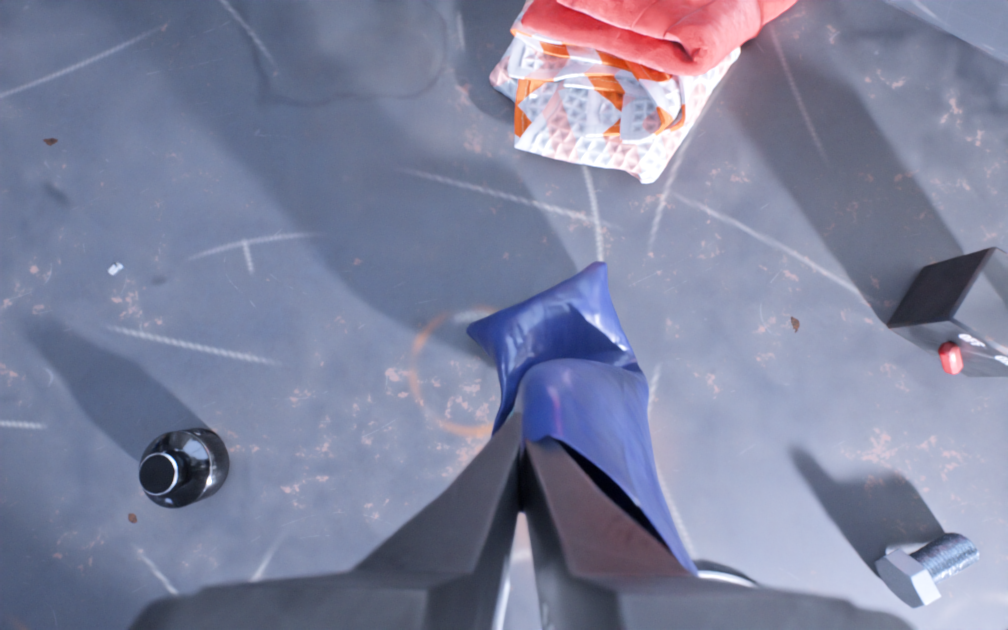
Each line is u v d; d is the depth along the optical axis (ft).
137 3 1.312
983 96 1.140
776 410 1.105
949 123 1.140
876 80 1.161
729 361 1.122
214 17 1.293
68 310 1.243
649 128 1.079
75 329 1.236
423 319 1.179
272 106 1.258
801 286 1.127
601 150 1.111
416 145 1.222
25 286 1.257
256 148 1.250
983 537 1.053
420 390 1.164
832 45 1.176
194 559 1.162
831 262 1.128
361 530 1.142
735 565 1.080
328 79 1.255
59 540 1.188
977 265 0.943
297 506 1.157
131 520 1.181
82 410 1.215
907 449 1.079
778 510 1.085
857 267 1.123
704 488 1.100
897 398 1.091
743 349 1.123
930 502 1.066
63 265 1.255
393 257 1.199
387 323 1.184
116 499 1.188
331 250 1.211
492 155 1.206
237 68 1.275
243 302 1.214
